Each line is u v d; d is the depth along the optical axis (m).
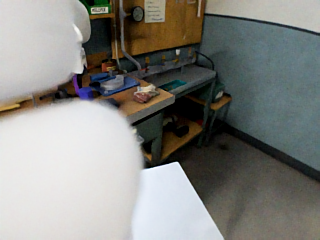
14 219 0.064
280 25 1.207
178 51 1.263
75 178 0.080
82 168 0.083
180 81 1.234
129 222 0.108
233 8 1.451
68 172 0.080
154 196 0.376
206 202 1.233
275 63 1.340
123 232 0.109
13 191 0.067
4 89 0.098
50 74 0.111
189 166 1.546
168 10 1.336
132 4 1.114
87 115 0.102
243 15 1.408
